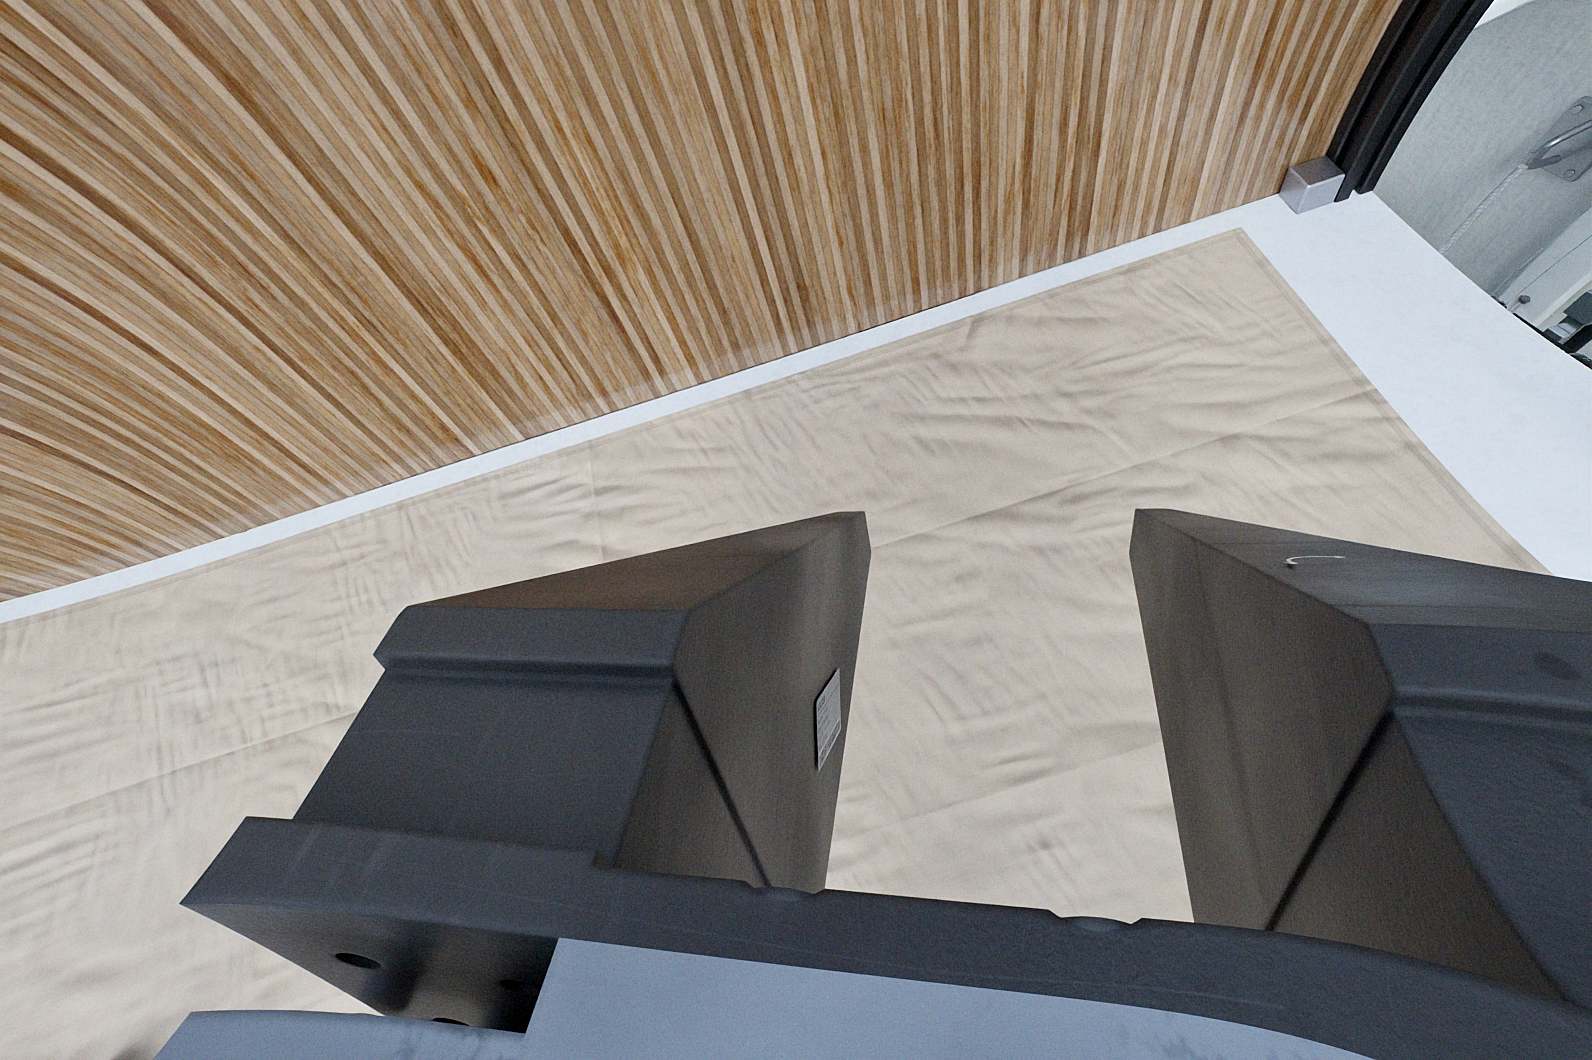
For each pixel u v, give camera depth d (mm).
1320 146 628
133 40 398
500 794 56
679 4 433
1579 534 485
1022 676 501
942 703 501
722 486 616
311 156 450
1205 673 93
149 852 553
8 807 591
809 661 103
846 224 577
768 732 84
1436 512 503
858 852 468
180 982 506
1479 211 986
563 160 488
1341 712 56
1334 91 589
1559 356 543
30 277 477
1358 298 594
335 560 650
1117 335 617
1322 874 61
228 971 503
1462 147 1037
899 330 662
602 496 632
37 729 620
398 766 59
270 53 407
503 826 54
